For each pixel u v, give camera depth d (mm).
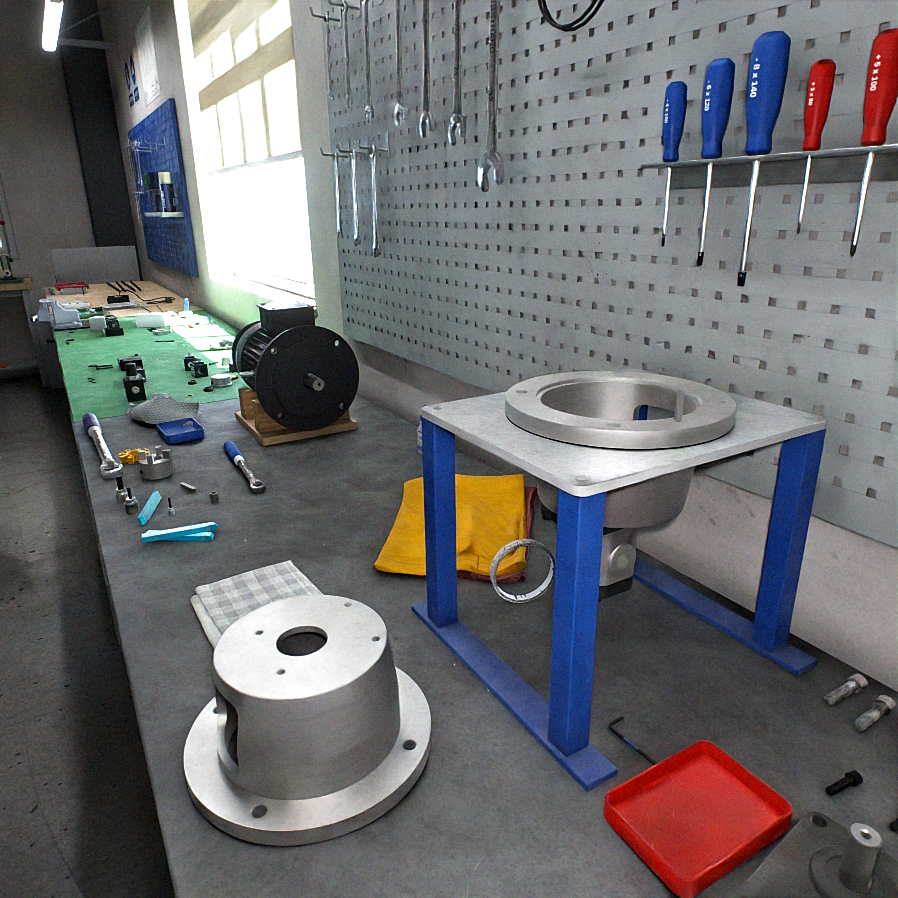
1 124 5445
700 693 766
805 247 752
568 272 1098
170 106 3507
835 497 776
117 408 1917
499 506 1209
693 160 796
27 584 2663
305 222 2586
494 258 1269
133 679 807
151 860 1522
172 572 1044
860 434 738
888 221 675
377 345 1805
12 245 5725
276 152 2434
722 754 653
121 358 2411
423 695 745
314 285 2212
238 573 1037
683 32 835
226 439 1642
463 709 749
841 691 748
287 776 607
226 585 983
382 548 1085
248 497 1310
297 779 608
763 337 818
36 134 5577
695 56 827
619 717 726
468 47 1218
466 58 1229
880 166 669
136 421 1795
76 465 3903
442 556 848
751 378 842
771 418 739
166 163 3889
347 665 630
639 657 829
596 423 670
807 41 734
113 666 2174
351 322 1932
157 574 1039
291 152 2279
